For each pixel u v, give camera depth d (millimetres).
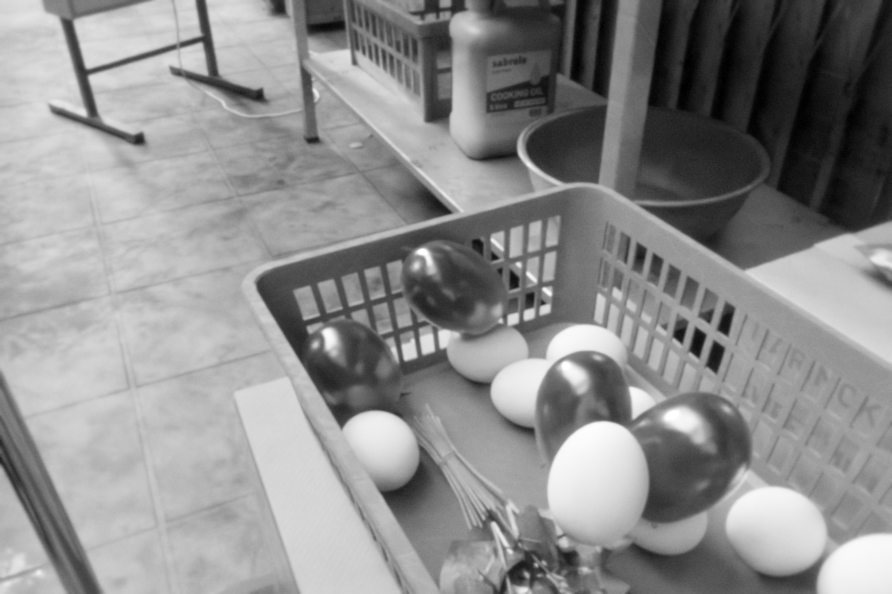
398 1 2676
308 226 1664
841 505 452
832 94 1365
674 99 1704
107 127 2081
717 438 341
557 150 1281
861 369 395
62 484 1064
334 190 1806
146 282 1487
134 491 1053
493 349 515
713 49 1594
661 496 355
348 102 1662
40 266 1537
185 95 2350
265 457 488
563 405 403
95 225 1681
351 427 452
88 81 2073
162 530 1002
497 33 1282
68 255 1569
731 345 467
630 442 342
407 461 438
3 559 964
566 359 415
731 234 1175
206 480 1069
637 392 468
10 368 1274
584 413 400
